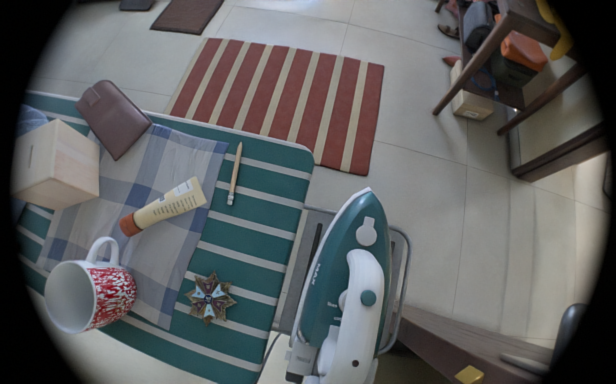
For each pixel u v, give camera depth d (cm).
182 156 37.0
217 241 33.6
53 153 26.7
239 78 138.4
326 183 122.3
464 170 126.1
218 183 36.0
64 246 32.3
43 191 27.6
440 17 161.3
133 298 29.3
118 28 154.3
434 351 23.0
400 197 121.1
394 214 118.6
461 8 129.4
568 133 89.3
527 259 112.7
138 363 41.2
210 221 34.3
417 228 116.8
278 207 35.1
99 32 153.9
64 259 31.7
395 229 36.0
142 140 37.7
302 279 34.0
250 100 134.1
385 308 27.3
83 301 27.3
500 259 112.7
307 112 132.5
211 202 35.1
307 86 137.5
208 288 31.0
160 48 147.0
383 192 121.6
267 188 35.9
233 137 38.1
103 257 32.1
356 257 25.6
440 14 162.4
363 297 20.9
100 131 36.1
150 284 31.5
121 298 26.4
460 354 19.1
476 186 123.7
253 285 32.0
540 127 108.3
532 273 110.5
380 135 130.6
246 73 139.5
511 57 98.9
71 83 139.7
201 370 28.6
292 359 26.2
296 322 29.8
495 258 112.9
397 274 34.4
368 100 135.7
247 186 35.9
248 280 32.2
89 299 28.4
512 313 104.9
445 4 166.7
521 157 120.3
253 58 143.0
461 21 125.5
